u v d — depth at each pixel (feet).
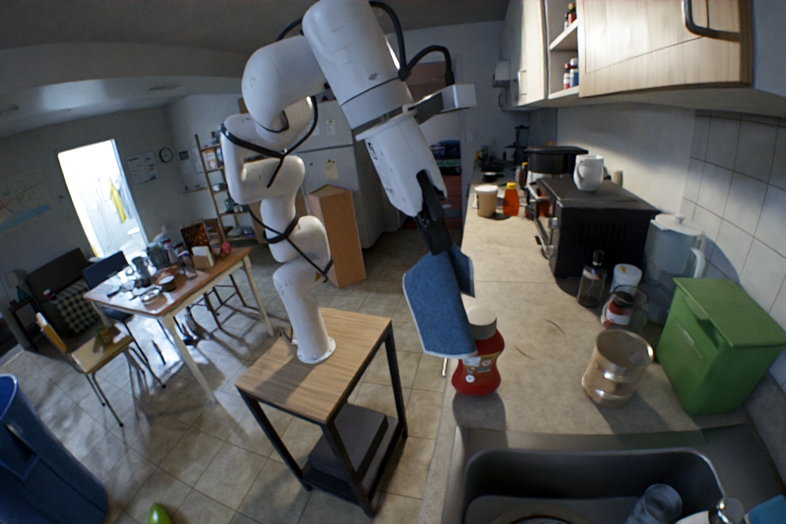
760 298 1.167
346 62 0.823
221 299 9.258
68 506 2.308
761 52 0.413
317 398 2.465
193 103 12.474
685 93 0.911
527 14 3.315
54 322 7.410
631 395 1.431
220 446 4.435
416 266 1.360
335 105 8.861
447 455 1.402
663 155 2.287
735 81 0.508
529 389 1.705
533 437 1.401
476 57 9.118
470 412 1.625
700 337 1.228
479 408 1.641
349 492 3.324
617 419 1.387
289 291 2.494
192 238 5.534
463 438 1.467
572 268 2.635
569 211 2.408
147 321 8.369
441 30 8.937
